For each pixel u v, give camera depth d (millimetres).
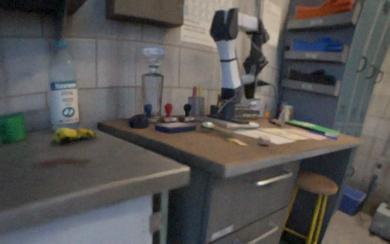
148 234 530
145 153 526
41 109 786
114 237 479
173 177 436
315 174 1254
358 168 2178
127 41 862
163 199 527
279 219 821
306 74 1295
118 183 378
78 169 430
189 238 647
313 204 1494
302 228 1609
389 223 1698
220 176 492
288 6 1262
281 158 594
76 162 466
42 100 789
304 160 1469
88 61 818
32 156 510
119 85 936
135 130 765
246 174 586
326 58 1149
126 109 1004
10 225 299
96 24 763
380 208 1817
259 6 1108
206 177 534
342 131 1458
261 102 1353
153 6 767
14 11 602
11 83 696
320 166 1384
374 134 1947
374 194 2095
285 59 1427
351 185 2292
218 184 537
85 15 725
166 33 934
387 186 1966
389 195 1915
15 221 301
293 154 628
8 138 633
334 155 1285
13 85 704
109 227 462
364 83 1428
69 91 692
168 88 1072
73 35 739
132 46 884
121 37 841
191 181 579
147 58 946
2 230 294
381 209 1799
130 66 923
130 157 498
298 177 1183
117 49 857
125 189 388
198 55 1077
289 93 1501
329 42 1113
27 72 711
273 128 993
